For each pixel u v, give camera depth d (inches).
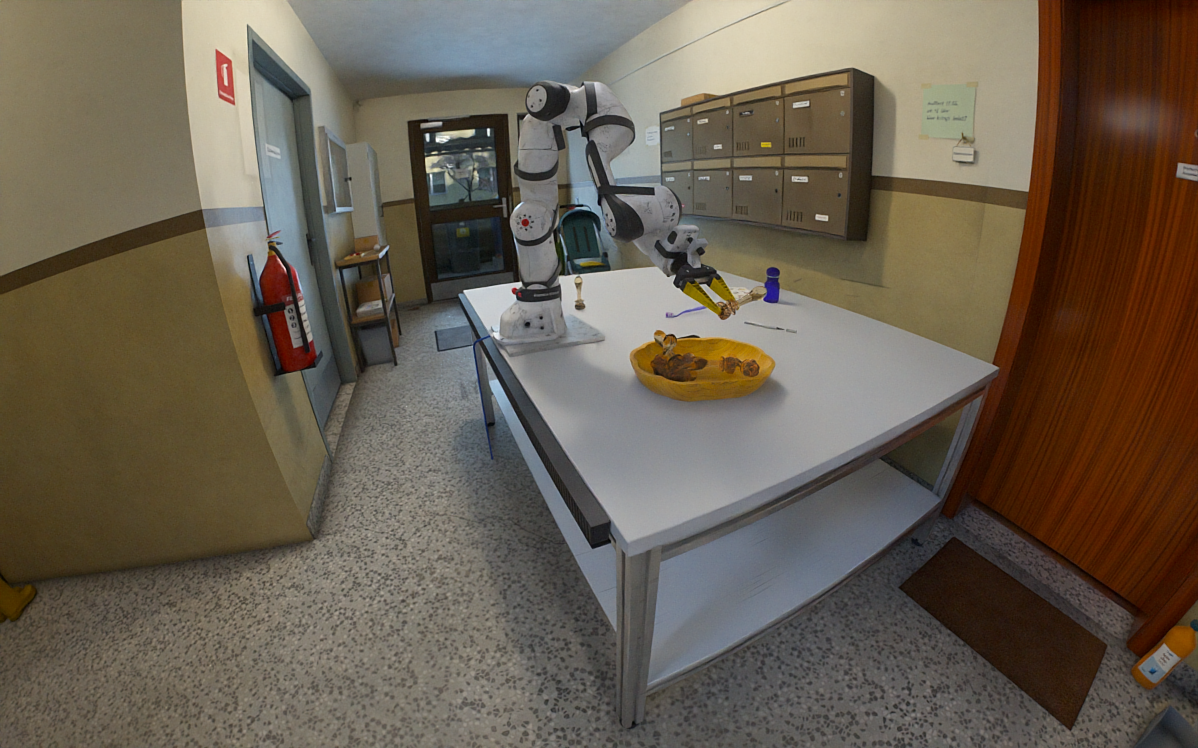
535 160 41.00
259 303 51.80
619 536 22.03
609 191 34.62
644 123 118.45
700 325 52.71
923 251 52.30
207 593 44.22
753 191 77.20
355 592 48.50
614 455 28.19
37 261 27.43
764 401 34.00
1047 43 25.91
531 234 42.01
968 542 48.41
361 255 107.10
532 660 41.20
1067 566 39.04
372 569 52.47
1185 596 20.00
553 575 52.67
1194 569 19.55
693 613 36.43
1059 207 34.34
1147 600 27.17
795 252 78.10
